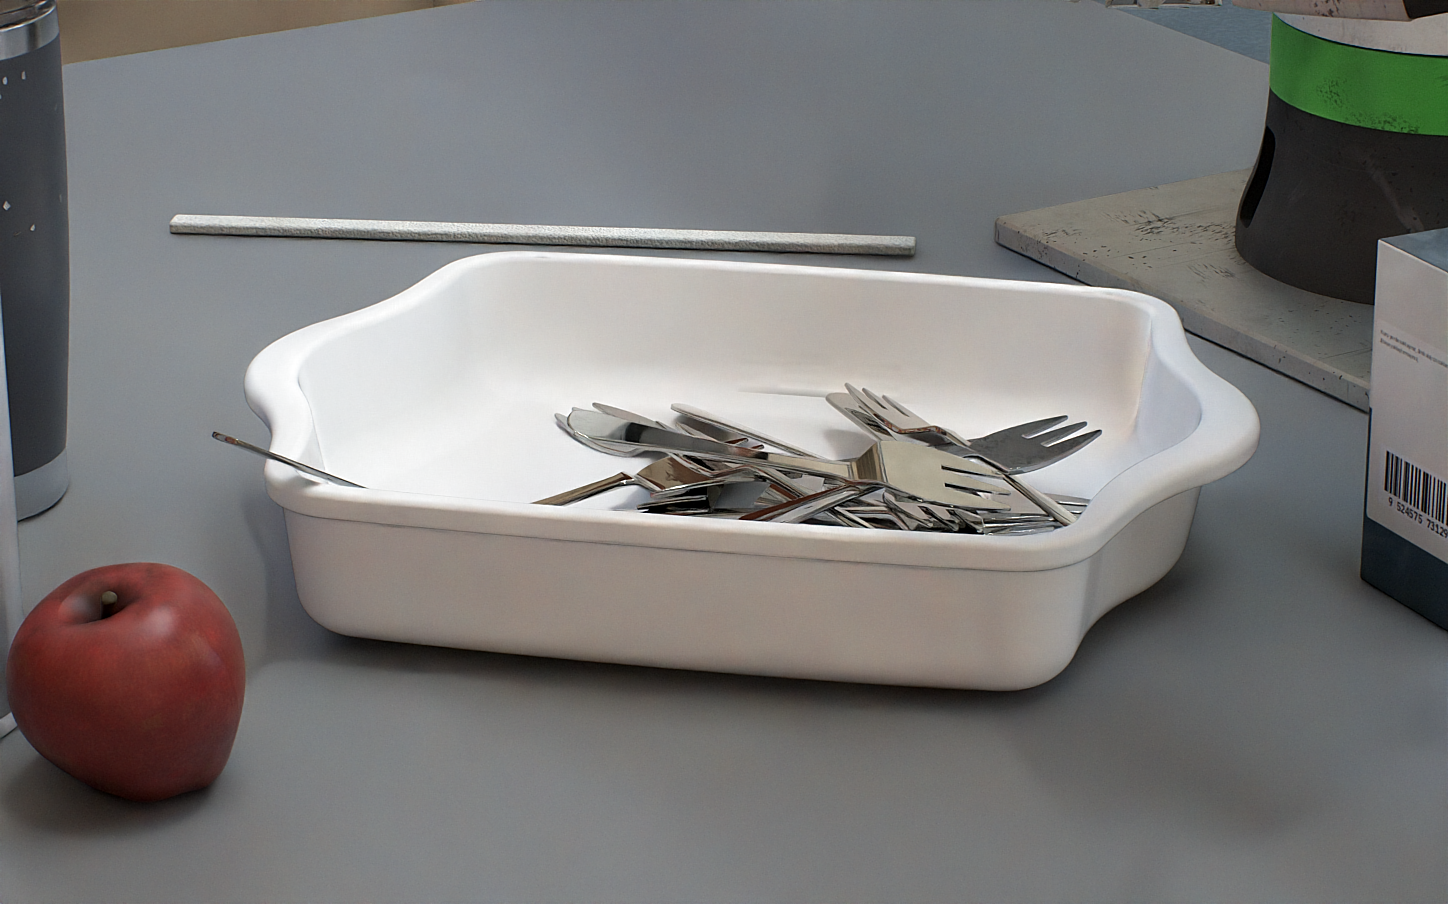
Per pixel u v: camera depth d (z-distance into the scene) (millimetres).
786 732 1208
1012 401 1419
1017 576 1198
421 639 1251
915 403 1425
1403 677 1242
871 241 1626
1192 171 1730
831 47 1916
